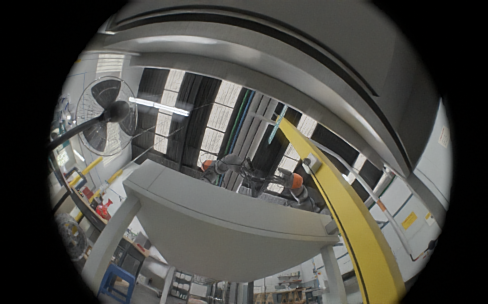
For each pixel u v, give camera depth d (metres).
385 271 0.104
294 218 0.404
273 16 0.076
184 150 6.579
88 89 1.550
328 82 0.105
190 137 6.282
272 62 0.117
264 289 2.543
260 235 0.309
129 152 6.162
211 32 0.081
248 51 0.105
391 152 0.141
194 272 0.801
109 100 0.304
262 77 0.211
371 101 0.112
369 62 0.086
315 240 0.344
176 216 0.284
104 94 0.264
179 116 5.814
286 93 0.226
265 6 0.068
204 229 0.305
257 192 7.753
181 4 0.056
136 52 0.134
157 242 0.446
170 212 0.277
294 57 0.095
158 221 0.315
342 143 6.593
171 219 0.296
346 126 0.250
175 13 0.058
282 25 0.088
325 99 0.167
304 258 0.448
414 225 0.502
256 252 0.381
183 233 0.336
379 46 0.063
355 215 0.281
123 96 3.949
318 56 0.099
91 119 0.212
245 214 0.351
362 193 8.425
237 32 0.082
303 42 0.085
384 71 0.084
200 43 0.105
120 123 0.411
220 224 0.294
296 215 0.420
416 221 0.493
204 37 0.084
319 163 0.534
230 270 0.579
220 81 5.220
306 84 0.146
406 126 0.186
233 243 0.343
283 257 0.420
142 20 0.051
